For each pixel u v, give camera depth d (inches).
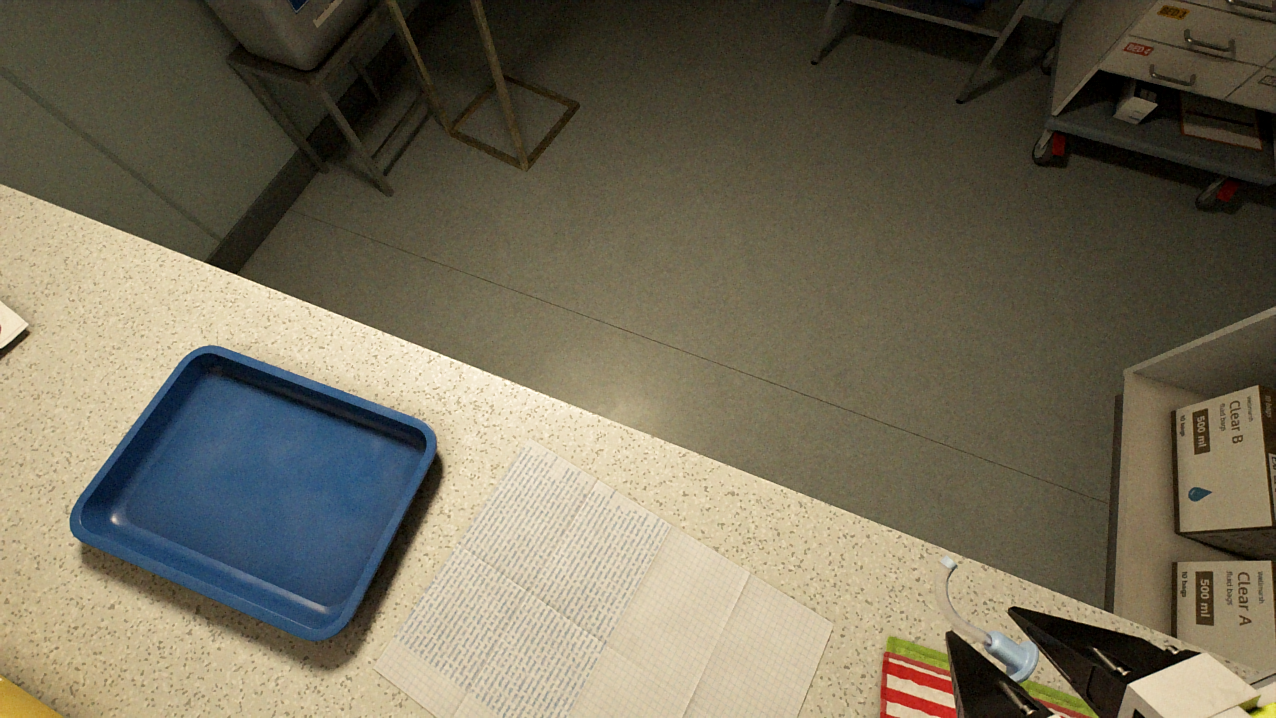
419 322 59.82
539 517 17.69
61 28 41.37
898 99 72.89
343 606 16.57
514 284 61.71
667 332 59.31
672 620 16.50
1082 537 50.89
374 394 19.39
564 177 67.75
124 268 21.47
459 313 60.26
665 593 16.79
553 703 15.65
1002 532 51.07
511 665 16.03
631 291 61.33
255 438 18.68
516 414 19.09
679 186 67.17
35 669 16.03
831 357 58.12
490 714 15.55
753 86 73.87
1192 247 63.56
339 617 15.69
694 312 60.27
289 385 18.99
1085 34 61.31
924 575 17.02
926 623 16.48
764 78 74.46
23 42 39.70
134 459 17.98
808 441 54.52
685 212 65.62
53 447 18.65
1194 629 41.48
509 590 16.83
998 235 64.26
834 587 16.88
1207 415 46.62
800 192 66.79
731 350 58.45
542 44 77.16
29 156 42.15
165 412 18.53
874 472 53.29
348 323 20.51
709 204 66.09
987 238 64.09
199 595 16.81
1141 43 52.80
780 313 60.21
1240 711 8.53
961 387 56.76
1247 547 43.66
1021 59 75.86
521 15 79.57
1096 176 67.71
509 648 16.21
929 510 51.87
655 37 77.70
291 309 20.74
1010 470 53.36
